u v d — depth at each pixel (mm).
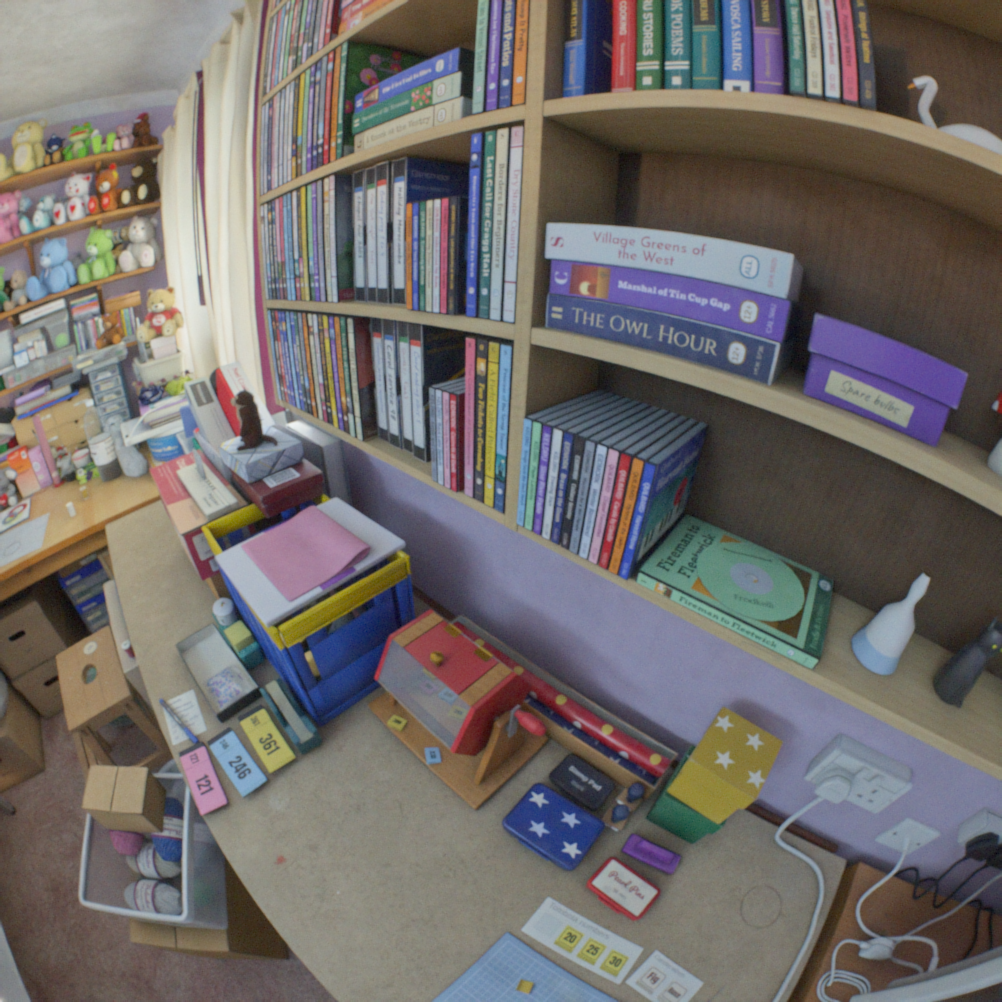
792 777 505
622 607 625
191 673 671
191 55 805
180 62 823
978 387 221
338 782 574
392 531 1008
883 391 221
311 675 598
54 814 769
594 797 560
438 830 525
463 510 791
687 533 455
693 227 351
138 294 1352
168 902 478
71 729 699
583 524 420
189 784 514
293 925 368
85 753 845
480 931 398
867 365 220
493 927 403
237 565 605
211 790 507
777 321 247
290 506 761
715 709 571
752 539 444
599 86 262
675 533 454
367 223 493
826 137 172
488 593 842
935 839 325
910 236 216
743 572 398
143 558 970
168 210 1150
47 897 502
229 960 615
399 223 457
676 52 191
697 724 605
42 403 1151
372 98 374
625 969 341
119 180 1124
